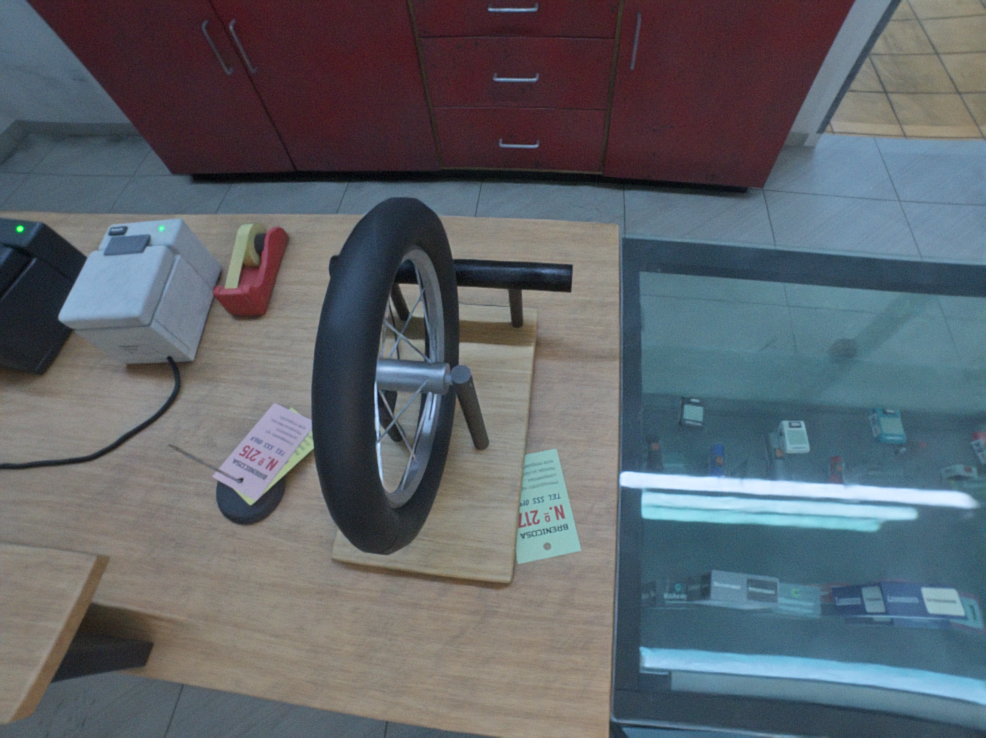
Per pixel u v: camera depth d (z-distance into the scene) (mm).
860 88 2325
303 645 503
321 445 296
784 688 479
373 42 1536
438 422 540
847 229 1899
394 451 578
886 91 2305
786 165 2082
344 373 289
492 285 559
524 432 582
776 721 456
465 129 1819
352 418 294
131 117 1871
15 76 2237
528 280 549
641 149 1811
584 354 650
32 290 650
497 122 1778
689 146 1769
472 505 545
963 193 1963
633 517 561
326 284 727
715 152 1776
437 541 528
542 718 462
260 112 1810
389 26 1485
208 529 565
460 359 630
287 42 1553
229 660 498
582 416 611
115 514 578
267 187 2181
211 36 1552
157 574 542
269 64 1629
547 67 1565
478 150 1902
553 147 1853
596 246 732
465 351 635
